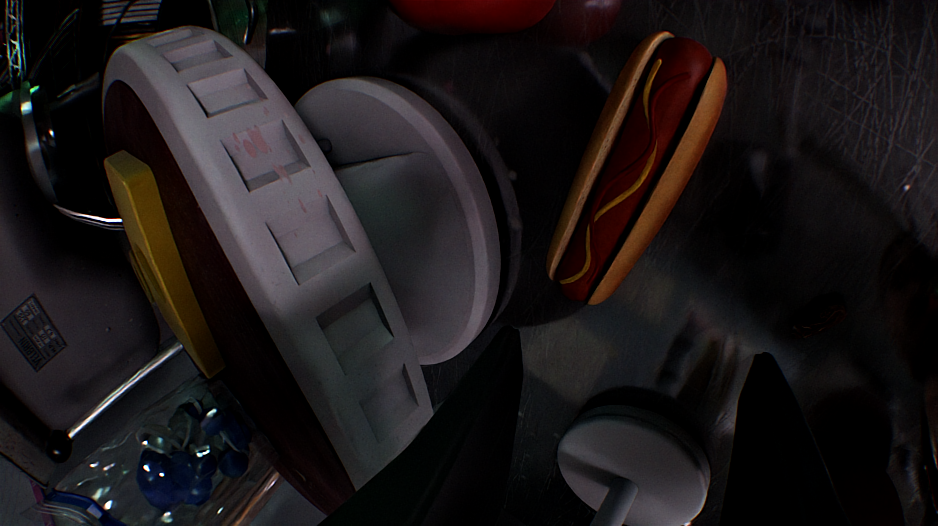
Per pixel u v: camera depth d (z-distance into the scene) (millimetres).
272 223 88
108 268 362
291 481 289
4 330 227
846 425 154
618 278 185
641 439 239
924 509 120
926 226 78
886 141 76
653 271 195
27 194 198
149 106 77
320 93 223
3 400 248
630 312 219
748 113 117
